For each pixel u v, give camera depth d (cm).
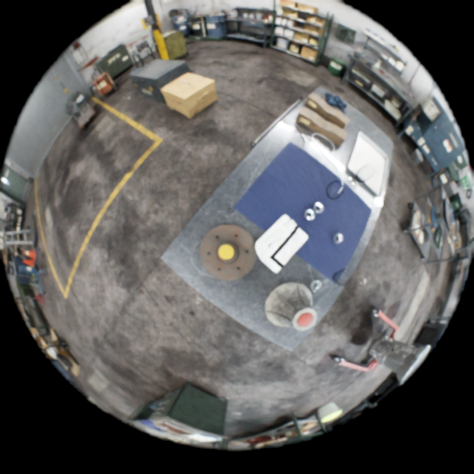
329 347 136.5
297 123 98.3
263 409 109.9
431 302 120.5
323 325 145.4
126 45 202.8
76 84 187.5
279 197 89.3
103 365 122.1
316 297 76.9
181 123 206.8
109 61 201.7
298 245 81.5
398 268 152.6
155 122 210.7
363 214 85.9
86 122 216.2
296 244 81.7
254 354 140.9
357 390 96.8
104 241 172.8
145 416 57.3
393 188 179.4
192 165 190.5
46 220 183.8
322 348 137.2
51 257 166.3
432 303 118.6
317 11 96.3
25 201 205.3
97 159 202.8
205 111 210.5
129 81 257.9
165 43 190.1
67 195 192.0
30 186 215.7
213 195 90.5
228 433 81.2
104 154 203.8
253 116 205.7
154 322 150.8
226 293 79.3
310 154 95.1
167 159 193.8
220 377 132.2
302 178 91.5
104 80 197.6
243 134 198.6
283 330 73.4
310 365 131.5
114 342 139.3
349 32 110.3
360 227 84.2
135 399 103.4
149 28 203.5
